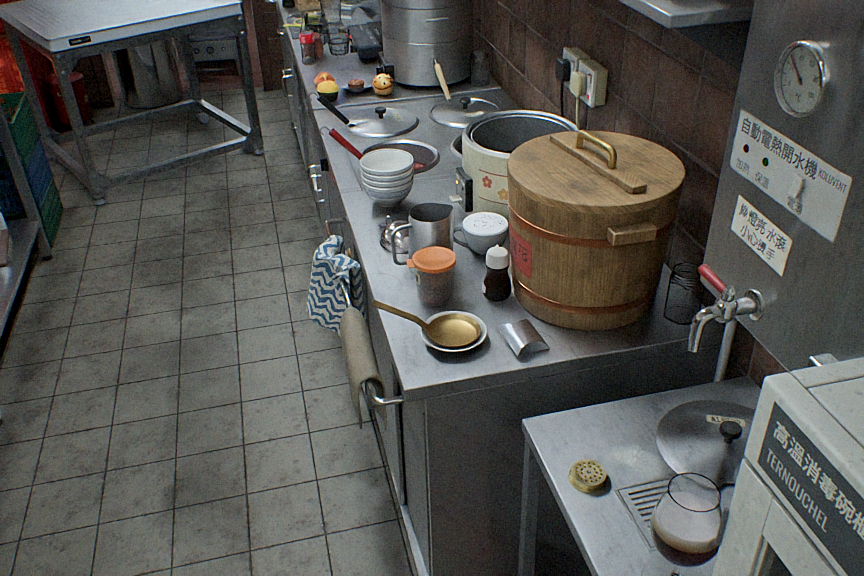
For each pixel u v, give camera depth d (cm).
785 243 91.4
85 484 231.1
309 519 218.5
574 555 173.8
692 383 153.3
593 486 120.7
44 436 248.0
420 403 157.4
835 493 57.9
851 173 79.7
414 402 165.5
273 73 499.2
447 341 145.3
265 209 370.3
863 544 55.9
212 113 446.4
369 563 206.2
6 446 244.8
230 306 304.8
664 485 121.9
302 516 219.4
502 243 170.6
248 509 221.9
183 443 244.0
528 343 142.2
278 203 375.1
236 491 227.5
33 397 263.4
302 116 366.0
